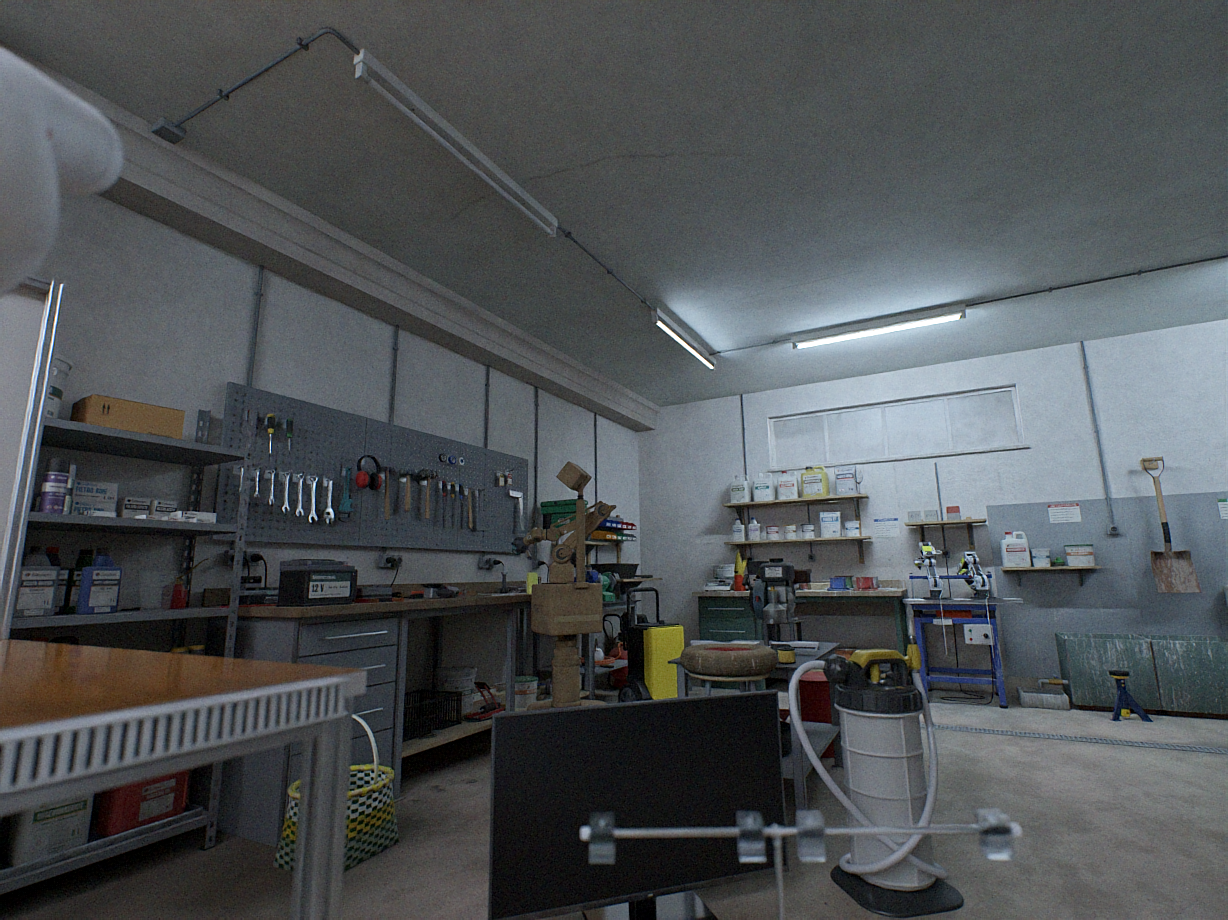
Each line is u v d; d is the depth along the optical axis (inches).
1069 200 126.03
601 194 121.32
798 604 233.50
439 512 162.10
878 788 76.42
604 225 132.03
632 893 71.19
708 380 238.30
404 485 152.56
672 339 196.35
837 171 115.64
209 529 97.80
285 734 29.56
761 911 73.04
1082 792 110.03
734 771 77.68
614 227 132.85
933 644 210.63
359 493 140.60
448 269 149.57
